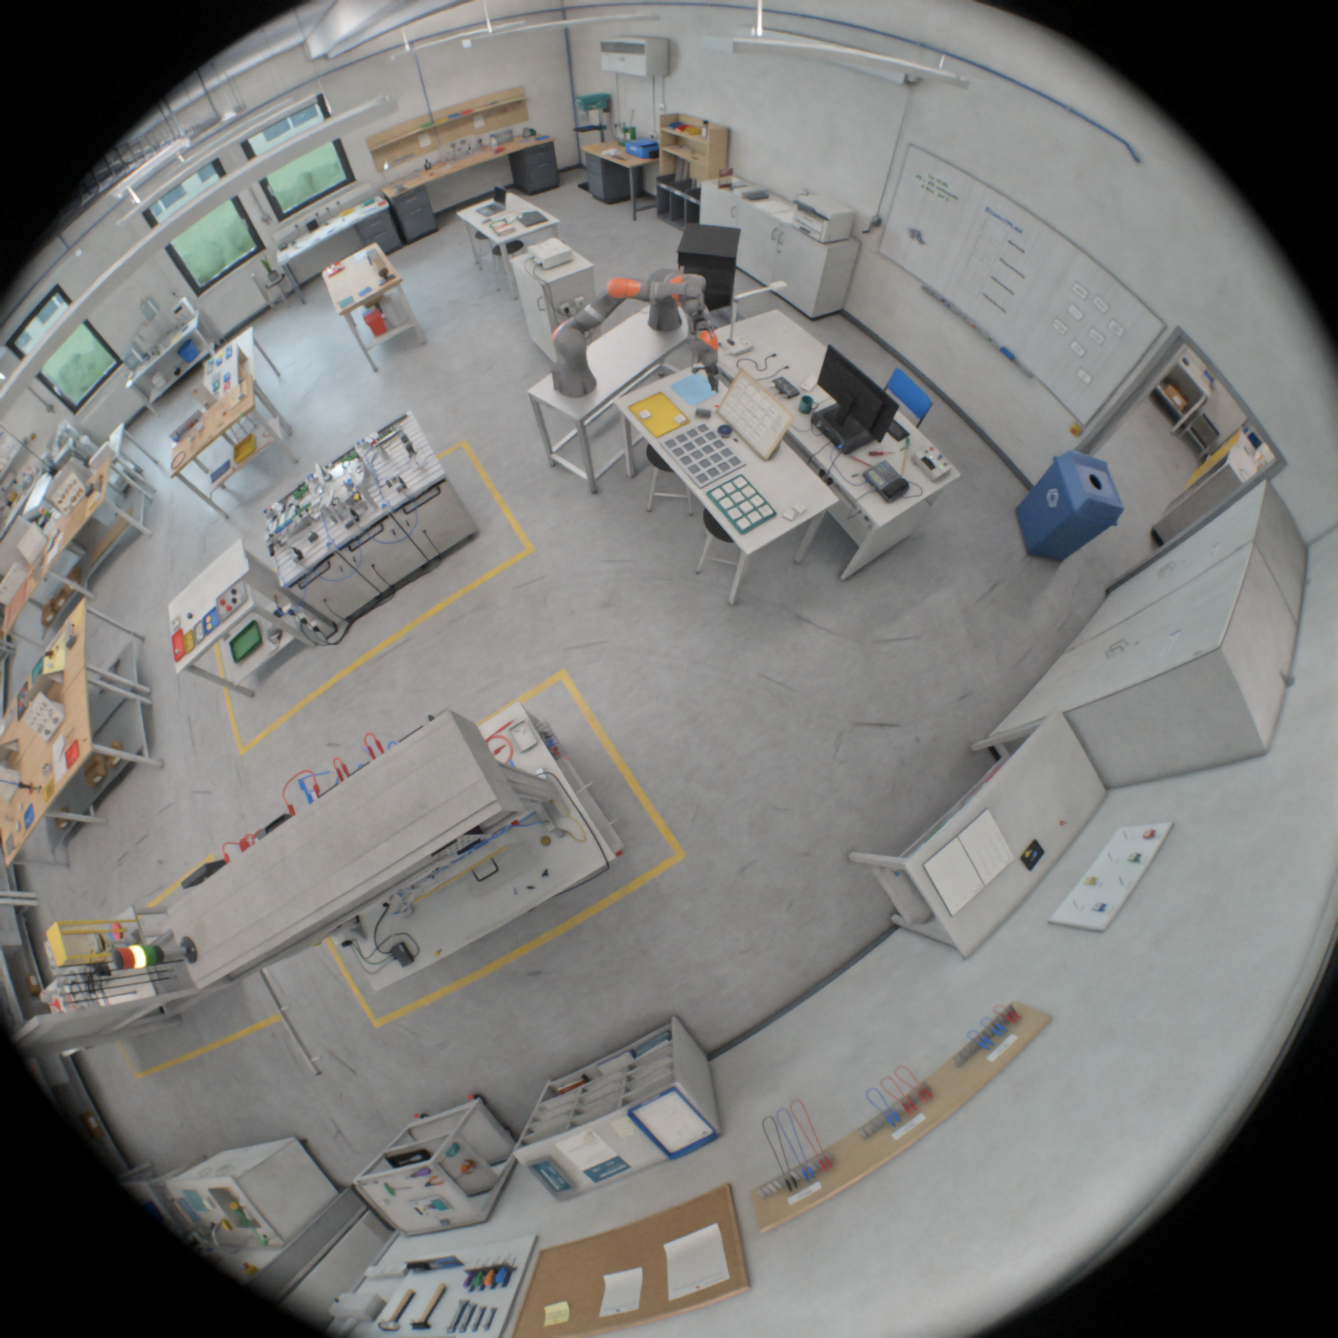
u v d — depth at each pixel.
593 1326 0.623
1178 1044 0.578
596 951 2.698
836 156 2.846
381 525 2.744
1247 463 2.352
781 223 3.515
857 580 3.363
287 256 4.043
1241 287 0.982
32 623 3.509
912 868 1.975
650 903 2.784
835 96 2.300
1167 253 1.307
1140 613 2.230
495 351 4.126
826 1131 1.307
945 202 2.448
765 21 1.937
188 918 1.034
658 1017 2.570
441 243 4.973
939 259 2.907
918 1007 1.746
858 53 0.921
